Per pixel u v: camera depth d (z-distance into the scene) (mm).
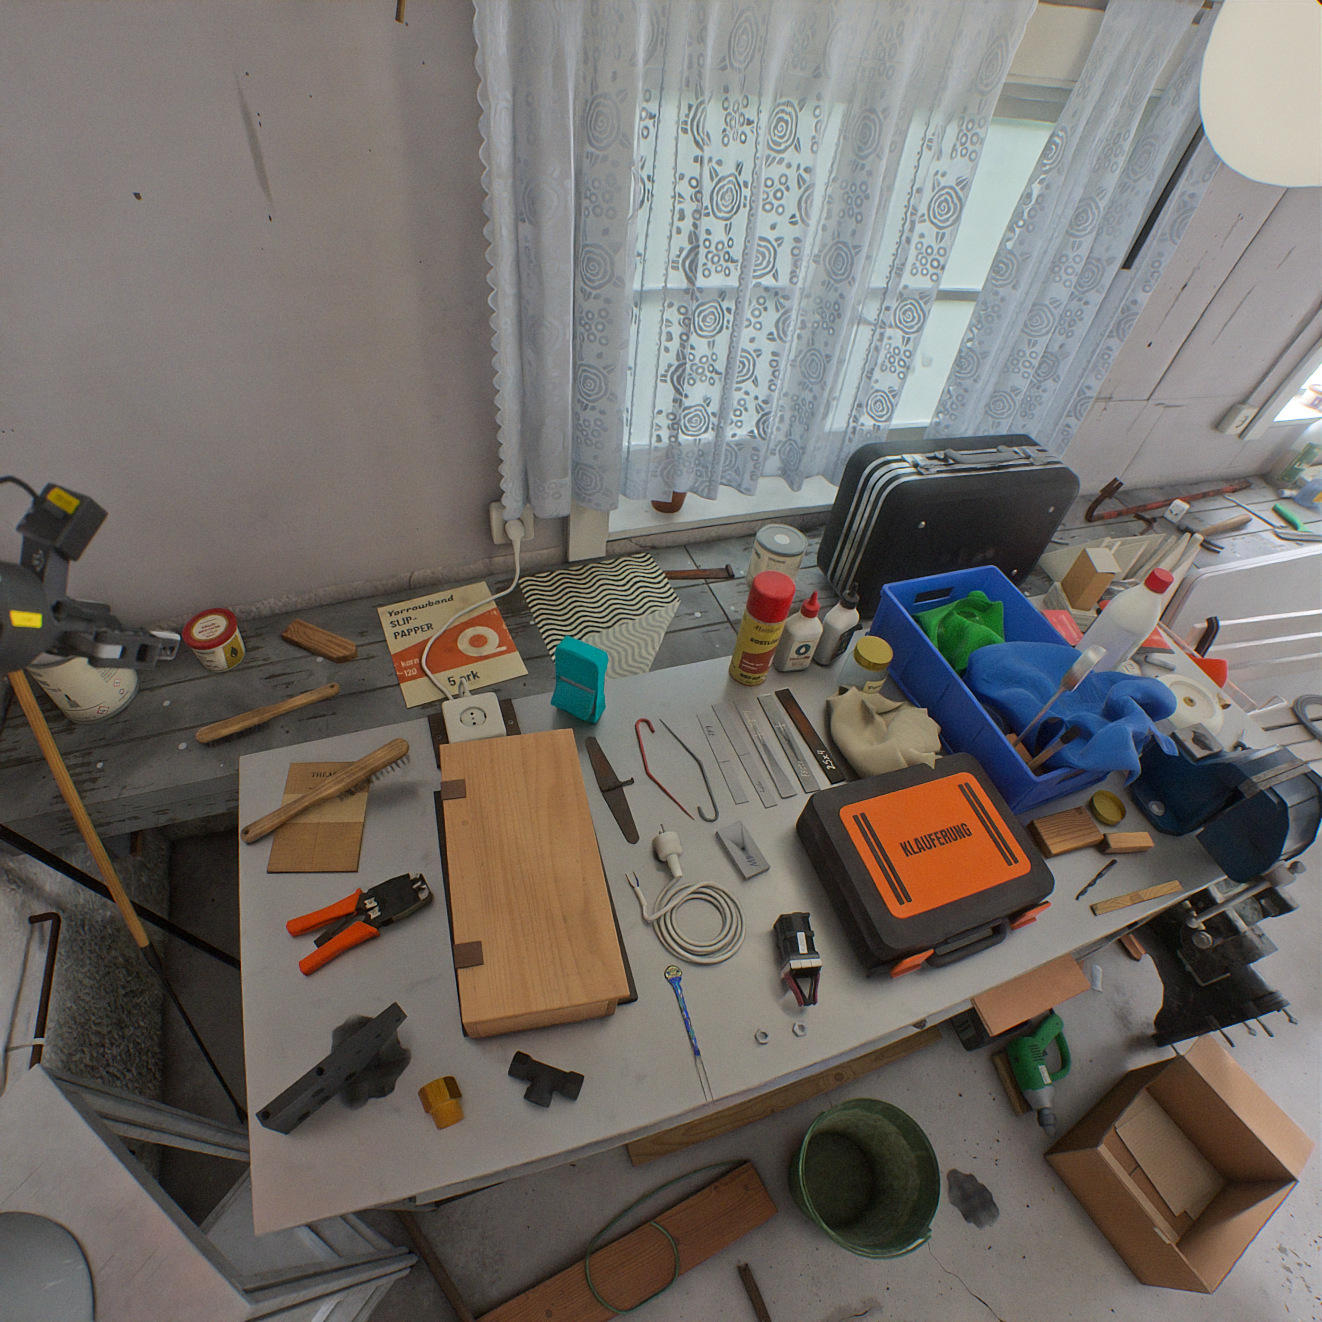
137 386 971
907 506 1211
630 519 1542
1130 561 1524
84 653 455
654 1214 1373
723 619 1442
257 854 905
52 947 1115
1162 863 957
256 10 703
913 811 903
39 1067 690
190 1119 988
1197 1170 1425
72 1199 616
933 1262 1318
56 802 1083
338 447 1167
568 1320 1225
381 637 1362
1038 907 835
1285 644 1701
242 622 1373
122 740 1172
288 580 1345
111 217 803
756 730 1079
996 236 1421
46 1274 547
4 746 1147
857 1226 1327
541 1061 764
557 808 873
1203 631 1581
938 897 824
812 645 1118
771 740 1073
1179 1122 1479
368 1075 740
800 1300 1274
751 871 917
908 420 1787
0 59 670
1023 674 1004
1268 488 2042
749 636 1057
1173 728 1030
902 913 810
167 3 678
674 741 1063
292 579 1346
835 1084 1539
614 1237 1341
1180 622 1725
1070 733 850
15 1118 656
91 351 912
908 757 966
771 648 1069
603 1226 1354
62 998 1190
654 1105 739
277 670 1295
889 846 868
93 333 895
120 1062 1319
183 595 1286
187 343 951
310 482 1200
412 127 835
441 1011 793
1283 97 449
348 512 1273
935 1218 1373
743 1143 1471
